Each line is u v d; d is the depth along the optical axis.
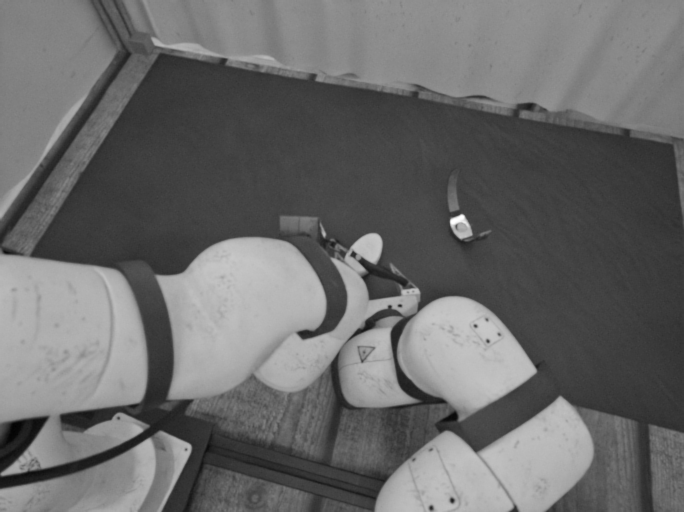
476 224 0.844
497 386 0.307
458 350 0.319
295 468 0.618
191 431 0.634
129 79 1.022
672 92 0.880
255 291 0.268
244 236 0.832
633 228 0.841
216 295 0.265
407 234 0.834
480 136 0.944
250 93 1.001
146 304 0.232
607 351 0.733
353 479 0.611
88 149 0.928
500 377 0.309
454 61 0.920
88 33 0.965
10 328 0.181
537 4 0.790
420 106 0.983
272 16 0.937
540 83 0.942
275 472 0.615
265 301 0.272
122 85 1.014
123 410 0.647
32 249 0.820
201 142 0.936
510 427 0.297
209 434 0.632
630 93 0.890
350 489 0.612
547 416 0.303
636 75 0.852
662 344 0.738
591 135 0.945
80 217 0.851
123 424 0.568
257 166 0.907
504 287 0.785
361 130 0.951
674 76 0.847
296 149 0.927
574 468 0.298
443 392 0.334
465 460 0.295
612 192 0.878
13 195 1.978
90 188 0.882
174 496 0.597
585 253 0.816
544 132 0.949
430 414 0.689
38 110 0.899
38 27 0.850
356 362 0.440
